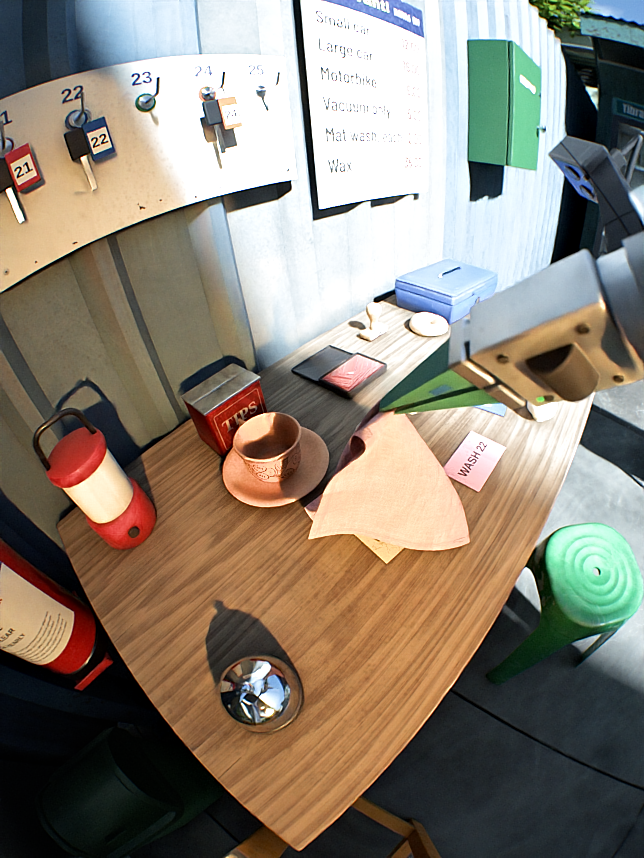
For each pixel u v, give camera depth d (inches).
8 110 5.12
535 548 31.26
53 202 9.92
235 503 18.23
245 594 14.76
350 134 20.60
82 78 6.68
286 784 9.17
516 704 32.61
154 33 7.66
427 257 39.73
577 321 4.59
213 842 21.91
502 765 27.64
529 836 20.21
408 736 10.35
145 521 16.44
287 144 17.46
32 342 13.55
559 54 36.78
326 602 14.41
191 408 19.05
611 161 4.73
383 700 11.42
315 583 15.04
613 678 31.85
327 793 8.92
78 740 26.03
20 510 16.20
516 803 23.82
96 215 12.03
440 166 31.16
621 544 27.55
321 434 21.37
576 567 26.92
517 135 28.79
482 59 22.15
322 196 22.47
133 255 15.96
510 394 7.42
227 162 15.55
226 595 14.73
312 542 16.47
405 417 11.56
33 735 20.00
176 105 11.16
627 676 31.44
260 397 20.63
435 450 19.96
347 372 24.68
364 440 9.68
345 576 15.20
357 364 25.31
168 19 7.18
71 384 16.56
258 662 11.27
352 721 10.91
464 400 8.52
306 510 17.11
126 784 14.78
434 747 30.50
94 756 16.31
